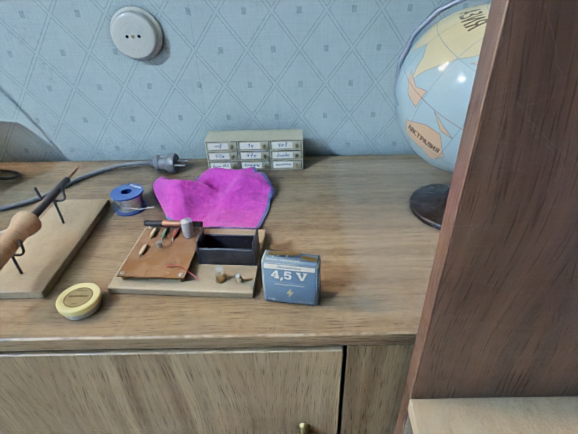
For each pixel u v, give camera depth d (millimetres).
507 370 349
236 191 612
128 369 441
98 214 587
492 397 374
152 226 544
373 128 751
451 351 334
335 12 639
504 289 293
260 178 649
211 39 660
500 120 220
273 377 450
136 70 688
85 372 443
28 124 741
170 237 523
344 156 754
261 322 428
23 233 468
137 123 742
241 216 590
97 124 742
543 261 278
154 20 637
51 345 420
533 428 349
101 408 484
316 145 770
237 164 707
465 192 246
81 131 750
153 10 635
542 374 353
